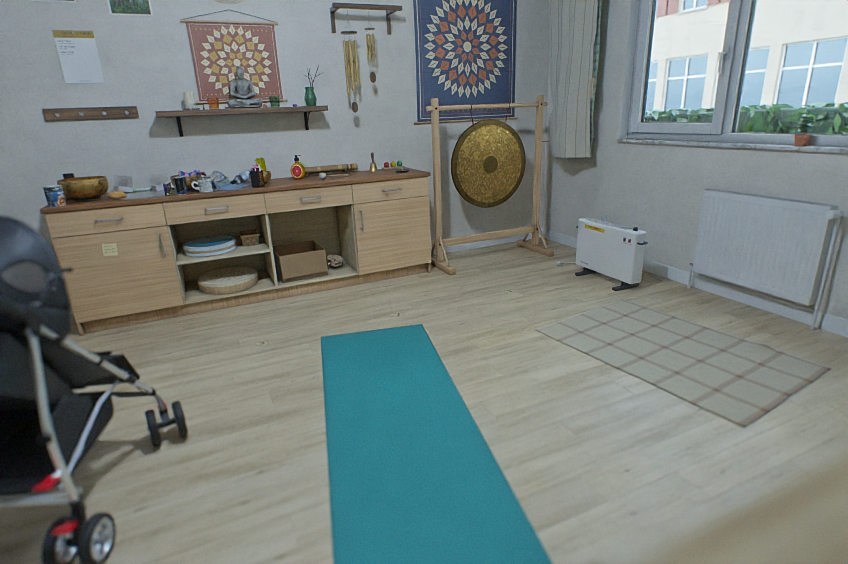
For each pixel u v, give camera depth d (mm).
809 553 381
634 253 3286
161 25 3158
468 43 4033
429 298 3427
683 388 2223
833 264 2647
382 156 4006
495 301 3326
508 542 1473
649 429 1963
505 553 1437
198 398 2312
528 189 4693
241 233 3600
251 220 3709
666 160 3477
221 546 1506
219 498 1697
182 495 1718
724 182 3120
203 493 1723
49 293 1367
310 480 1763
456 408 2144
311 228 3916
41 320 1332
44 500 1454
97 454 1949
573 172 4356
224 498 1696
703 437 1903
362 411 2151
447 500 1641
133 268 3045
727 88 3063
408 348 2706
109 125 3190
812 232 2629
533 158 4619
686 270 3479
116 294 3046
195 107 3253
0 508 1693
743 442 1867
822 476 458
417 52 3874
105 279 2998
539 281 3671
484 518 1563
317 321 3121
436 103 3671
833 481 451
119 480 1802
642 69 3595
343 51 3659
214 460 1887
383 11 3698
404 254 3797
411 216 3732
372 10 3663
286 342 2849
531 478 1730
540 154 4183
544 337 2779
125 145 3257
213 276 3493
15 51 2902
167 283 3150
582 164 4238
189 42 3245
